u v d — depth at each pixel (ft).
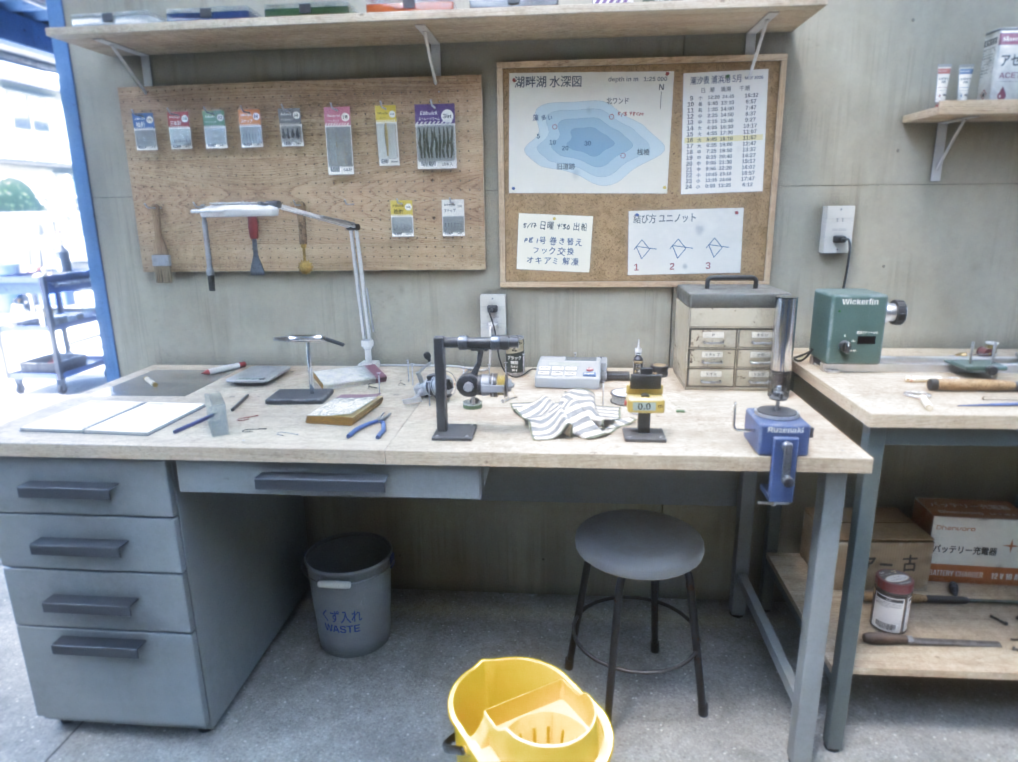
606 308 6.169
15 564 4.754
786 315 5.033
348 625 5.897
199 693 4.899
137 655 4.724
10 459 4.541
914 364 5.137
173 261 6.327
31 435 4.577
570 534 6.769
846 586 4.593
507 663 4.679
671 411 4.920
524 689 4.715
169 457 4.358
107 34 5.218
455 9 4.922
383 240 6.108
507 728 3.764
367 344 6.242
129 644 4.768
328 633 5.969
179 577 4.661
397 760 4.880
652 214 5.880
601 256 6.011
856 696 5.442
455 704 4.367
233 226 6.194
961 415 4.114
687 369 5.515
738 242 5.877
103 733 5.156
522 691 4.721
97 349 19.768
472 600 6.871
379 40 5.575
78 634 4.860
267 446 4.306
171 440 4.442
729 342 5.364
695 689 5.557
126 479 4.502
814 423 4.606
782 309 5.037
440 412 4.426
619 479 6.395
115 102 6.079
